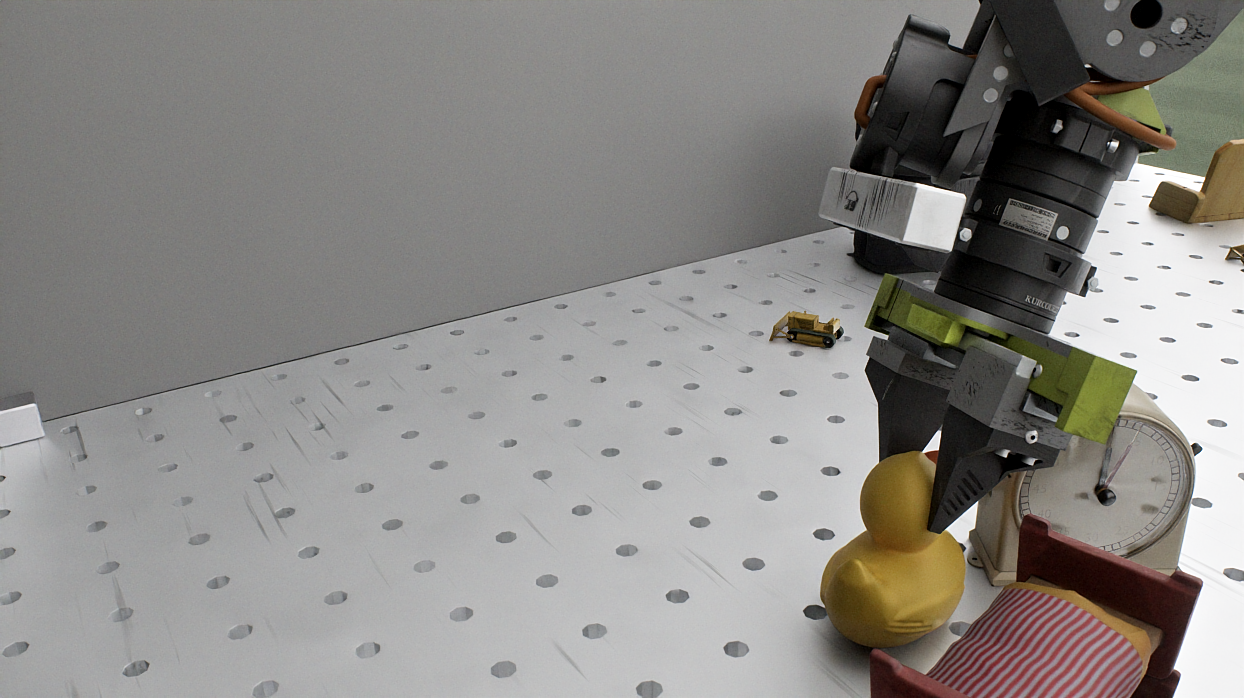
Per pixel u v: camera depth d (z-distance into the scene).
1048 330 0.482
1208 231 1.079
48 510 0.657
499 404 0.772
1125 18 0.426
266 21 0.764
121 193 0.750
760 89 1.021
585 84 0.919
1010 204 0.468
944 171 0.477
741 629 0.528
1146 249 1.034
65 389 0.773
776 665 0.503
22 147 0.708
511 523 0.625
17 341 0.745
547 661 0.512
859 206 0.472
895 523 0.492
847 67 1.070
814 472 0.666
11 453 0.728
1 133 0.699
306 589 0.572
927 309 0.491
